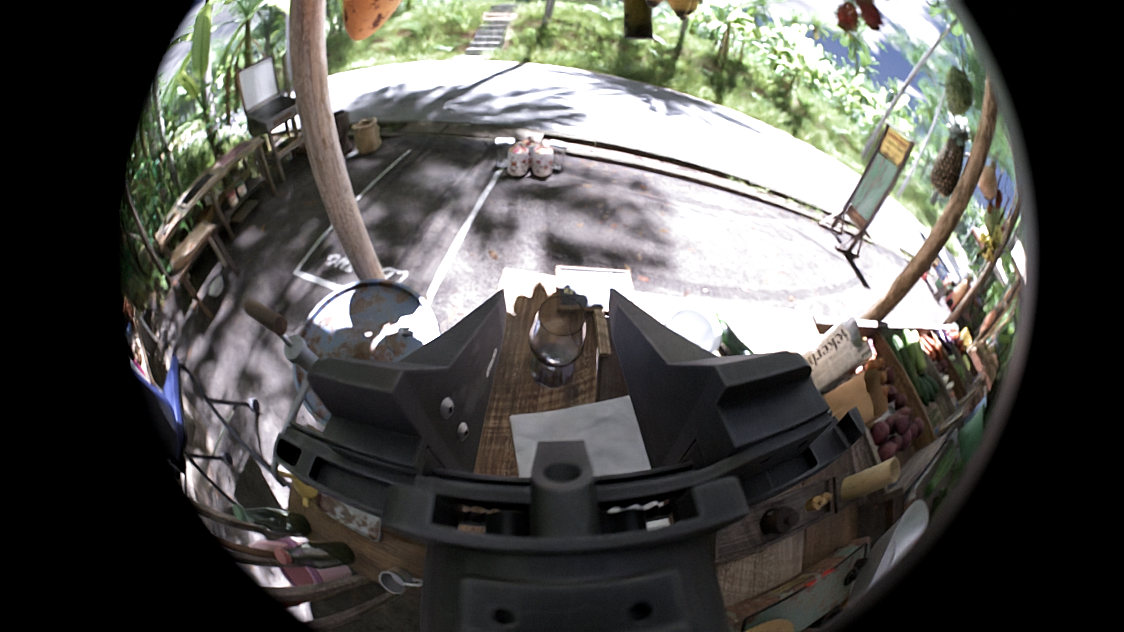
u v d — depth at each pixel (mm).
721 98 7398
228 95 1114
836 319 605
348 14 226
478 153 2571
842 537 166
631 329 97
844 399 325
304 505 230
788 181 3584
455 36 7761
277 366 838
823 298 1887
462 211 1927
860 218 2387
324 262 1376
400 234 1671
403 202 1906
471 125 2918
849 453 307
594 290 535
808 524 206
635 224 2123
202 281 837
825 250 2480
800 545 190
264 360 818
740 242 2214
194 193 692
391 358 437
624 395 403
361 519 278
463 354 76
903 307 2054
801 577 120
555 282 543
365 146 2301
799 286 1941
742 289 1806
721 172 3101
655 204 2381
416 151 2501
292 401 765
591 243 1892
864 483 201
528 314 483
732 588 161
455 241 1708
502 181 2273
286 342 235
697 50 8468
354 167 2185
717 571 193
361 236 585
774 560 183
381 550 245
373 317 484
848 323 414
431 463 50
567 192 2285
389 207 1840
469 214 1914
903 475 178
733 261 2011
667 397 72
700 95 7702
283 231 1457
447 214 1880
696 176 2853
